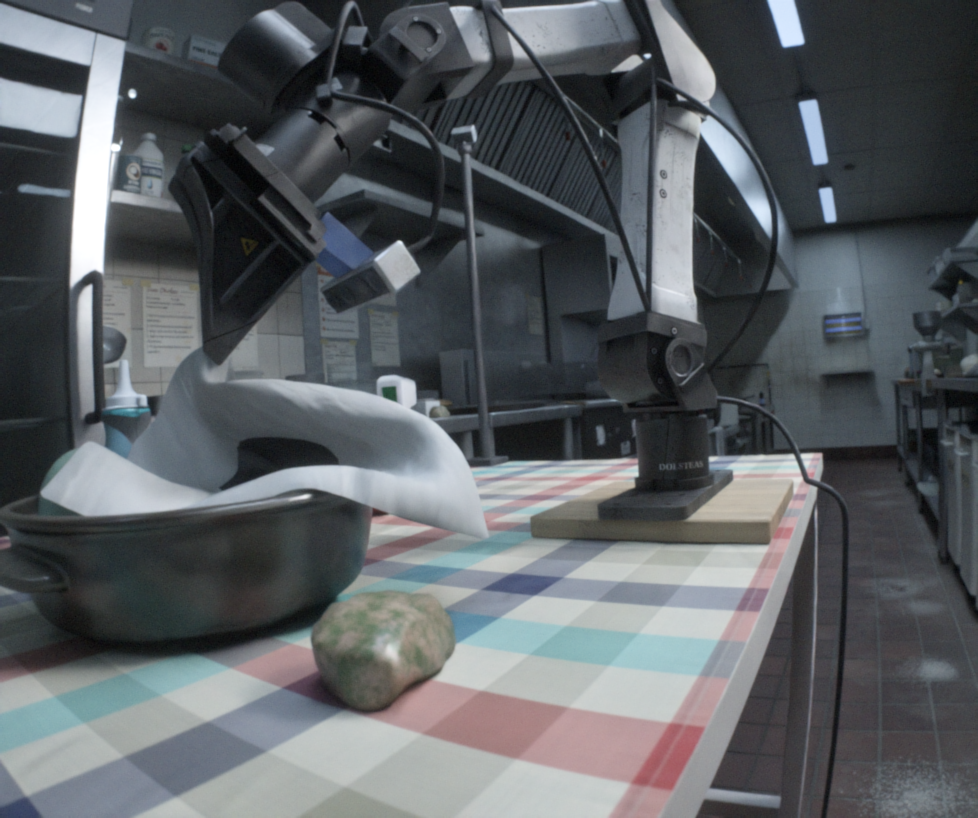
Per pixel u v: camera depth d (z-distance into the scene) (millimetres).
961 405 3516
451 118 2495
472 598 346
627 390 508
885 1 2218
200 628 261
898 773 1153
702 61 500
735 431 4822
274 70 350
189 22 1652
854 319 6443
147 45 1329
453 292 2920
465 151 1113
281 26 349
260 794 156
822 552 3121
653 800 147
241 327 348
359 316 2369
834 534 3458
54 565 239
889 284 6267
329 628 227
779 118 3734
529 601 333
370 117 383
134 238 1520
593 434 2330
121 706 205
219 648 276
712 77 505
